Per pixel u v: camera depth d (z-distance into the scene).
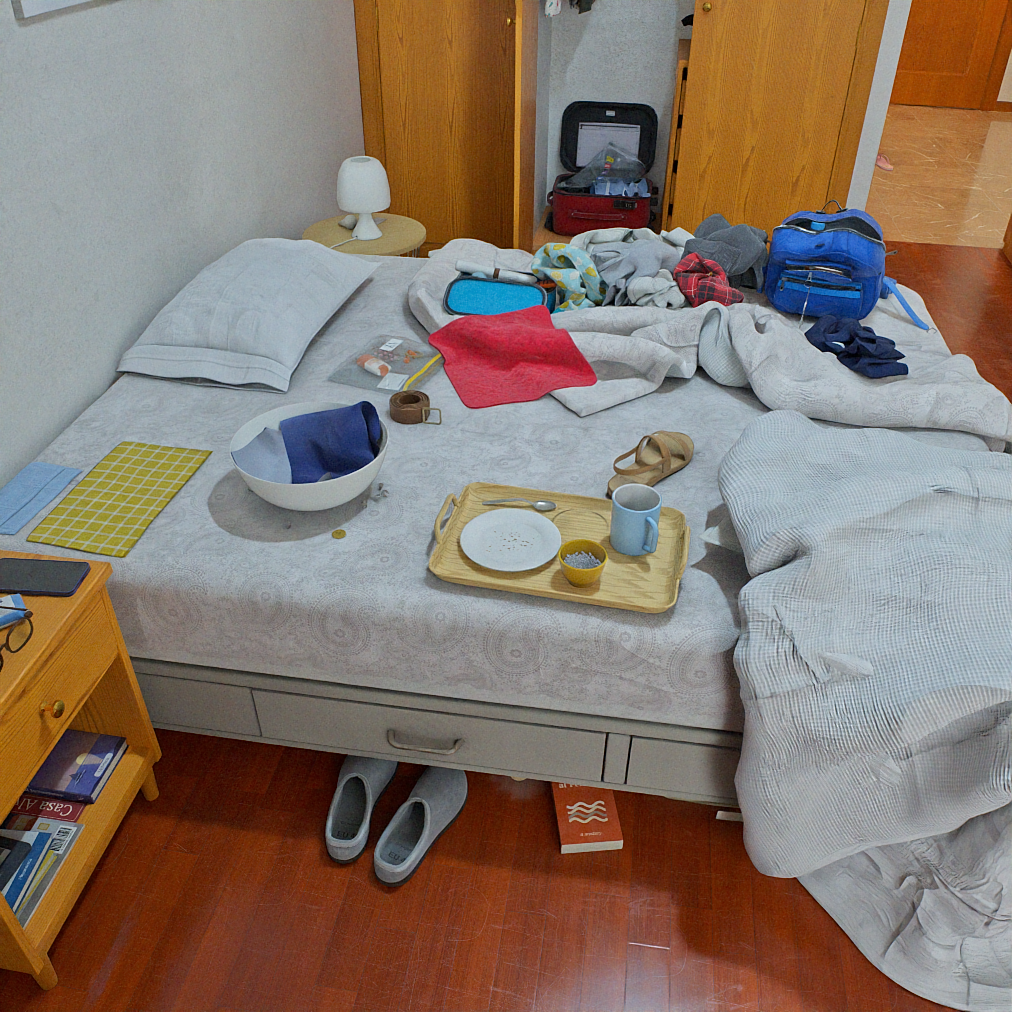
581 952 1.486
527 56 3.089
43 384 1.830
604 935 1.510
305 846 1.641
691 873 1.604
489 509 1.632
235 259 2.208
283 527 1.593
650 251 2.170
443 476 1.730
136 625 1.557
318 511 1.631
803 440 1.518
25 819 1.521
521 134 3.088
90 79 1.876
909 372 2.000
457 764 1.652
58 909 1.399
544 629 1.426
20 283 1.728
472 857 1.627
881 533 1.350
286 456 1.710
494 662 1.477
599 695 1.485
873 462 1.492
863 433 1.539
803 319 2.291
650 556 1.527
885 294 2.375
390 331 2.243
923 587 1.302
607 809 1.680
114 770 1.614
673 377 2.055
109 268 2.020
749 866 1.616
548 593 1.427
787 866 1.469
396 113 3.642
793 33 3.264
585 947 1.493
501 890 1.575
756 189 3.602
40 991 1.420
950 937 1.395
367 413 1.693
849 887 1.529
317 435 1.696
